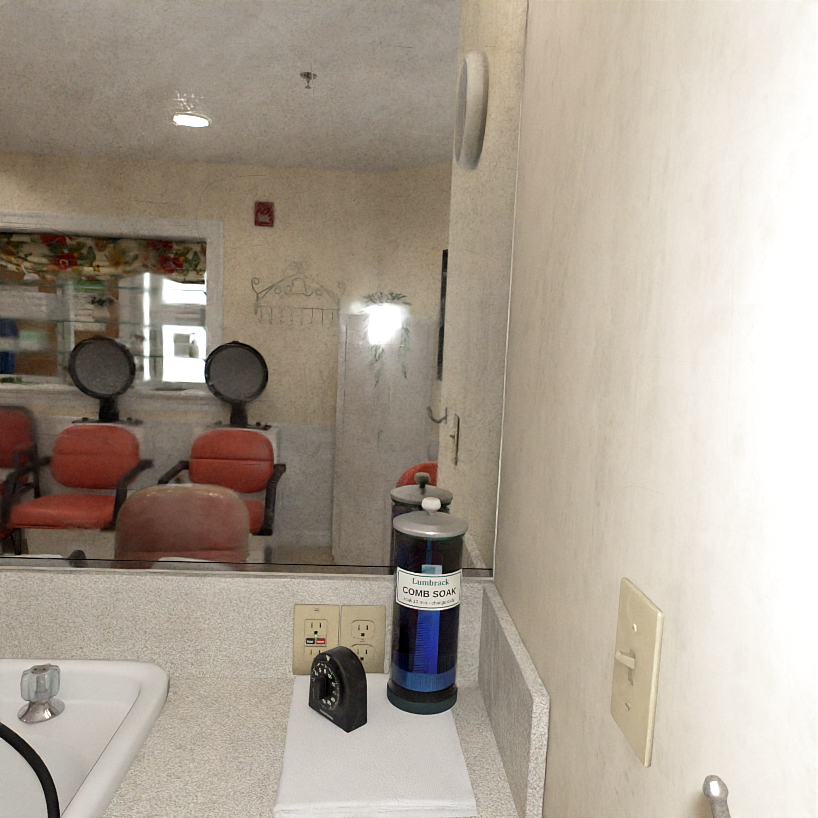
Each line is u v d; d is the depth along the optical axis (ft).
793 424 1.055
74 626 3.298
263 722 2.997
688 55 1.466
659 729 1.486
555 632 2.315
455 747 2.785
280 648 3.364
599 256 2.002
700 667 1.317
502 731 2.791
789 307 1.076
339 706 2.860
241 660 3.361
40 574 3.261
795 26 1.088
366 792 2.479
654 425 1.571
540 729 2.329
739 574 1.192
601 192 2.006
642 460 1.632
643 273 1.669
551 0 2.697
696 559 1.348
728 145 1.284
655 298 1.592
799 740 1.013
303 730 2.848
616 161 1.888
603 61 2.032
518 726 2.514
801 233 1.053
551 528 2.413
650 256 1.630
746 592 1.168
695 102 1.425
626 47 1.843
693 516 1.367
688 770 1.349
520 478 2.933
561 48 2.518
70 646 3.308
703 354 1.351
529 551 2.724
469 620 3.398
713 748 1.257
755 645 1.135
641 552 1.618
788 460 1.064
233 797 2.508
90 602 3.288
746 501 1.178
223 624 3.335
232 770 2.661
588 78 2.174
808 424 1.019
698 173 1.400
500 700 2.853
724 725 1.222
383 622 3.360
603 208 1.983
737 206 1.243
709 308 1.333
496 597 3.205
